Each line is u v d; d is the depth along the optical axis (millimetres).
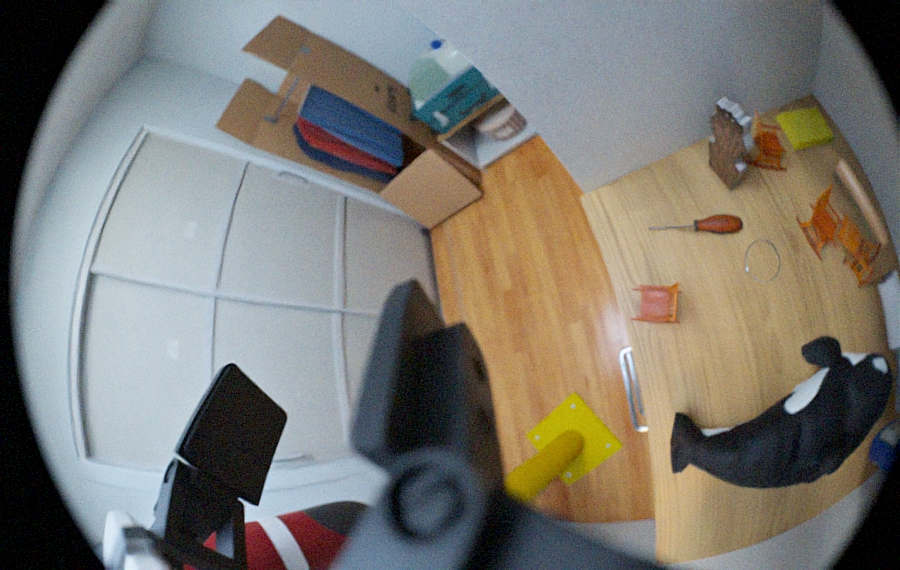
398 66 1362
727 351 266
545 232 1468
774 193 228
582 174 386
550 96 248
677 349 315
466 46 185
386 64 1328
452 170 1566
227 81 971
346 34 1058
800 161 187
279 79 1164
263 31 675
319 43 970
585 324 1260
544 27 170
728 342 267
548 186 1490
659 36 163
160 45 439
